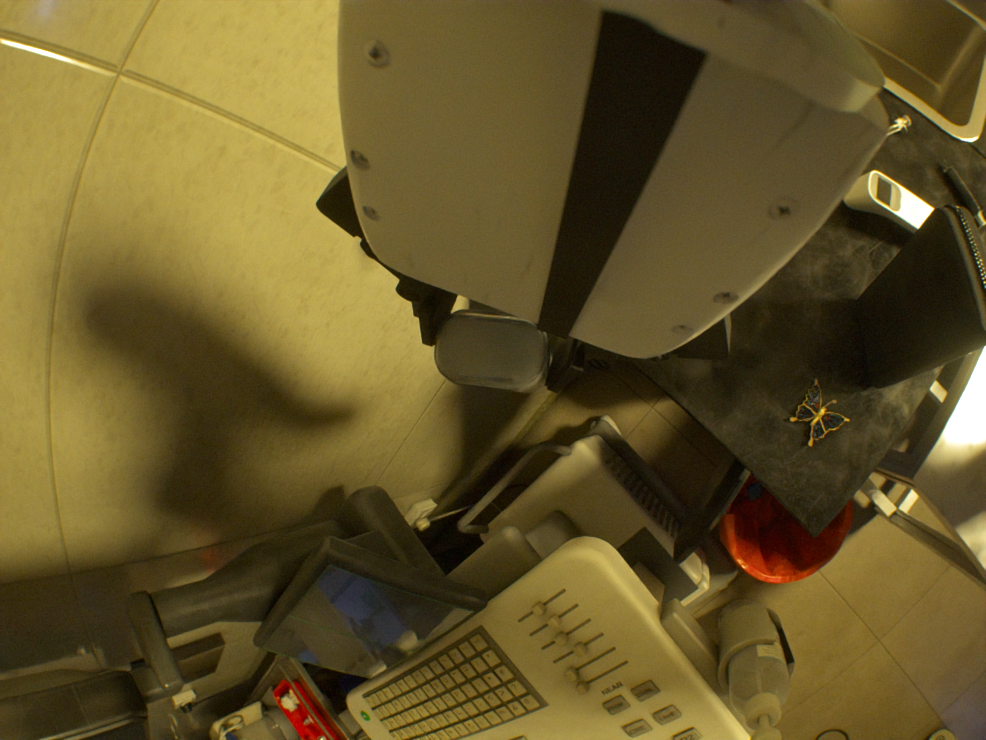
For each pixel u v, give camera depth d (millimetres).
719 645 297
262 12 166
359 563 311
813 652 837
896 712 601
